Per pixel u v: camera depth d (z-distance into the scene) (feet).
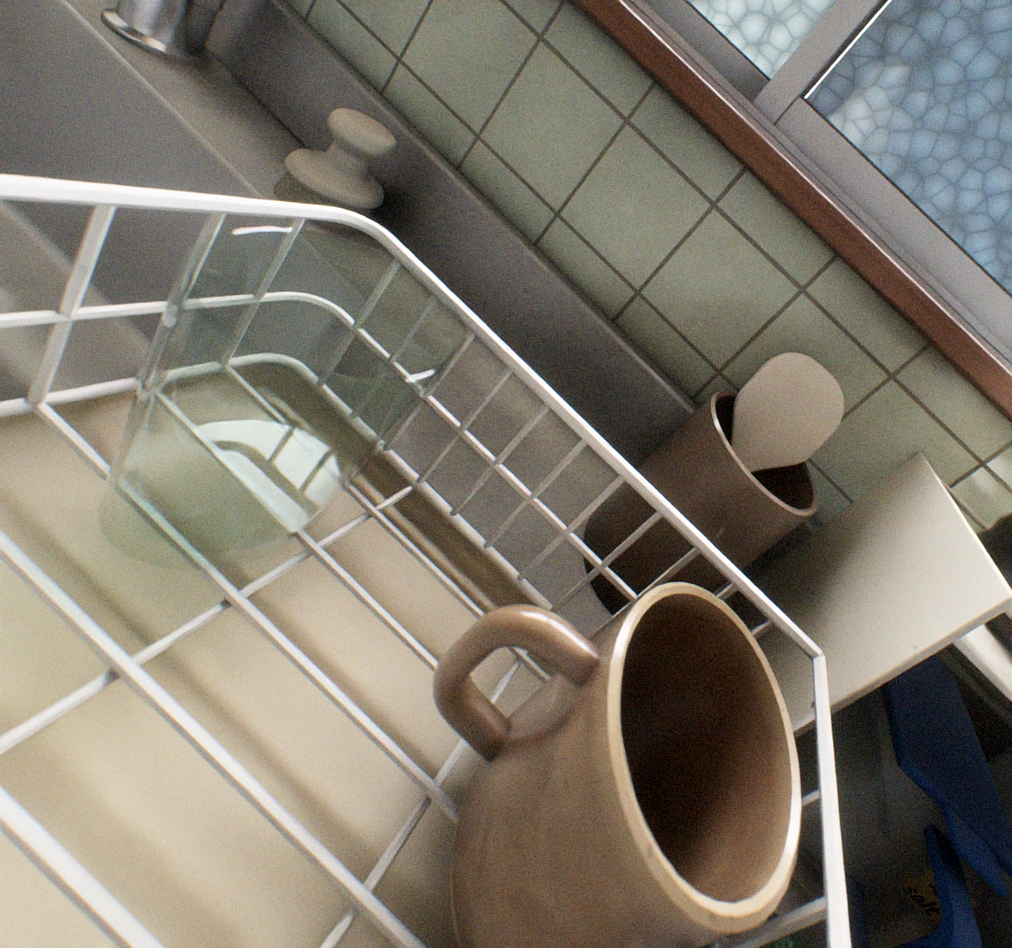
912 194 1.201
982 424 1.044
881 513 0.886
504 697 0.611
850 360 1.082
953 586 0.622
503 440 0.965
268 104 1.232
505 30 1.112
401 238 1.221
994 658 0.608
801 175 0.952
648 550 0.794
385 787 0.476
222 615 0.484
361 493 0.673
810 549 0.991
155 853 0.363
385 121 1.163
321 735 0.471
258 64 1.214
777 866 0.366
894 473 0.960
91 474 0.492
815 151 1.197
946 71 1.132
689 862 0.450
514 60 1.122
